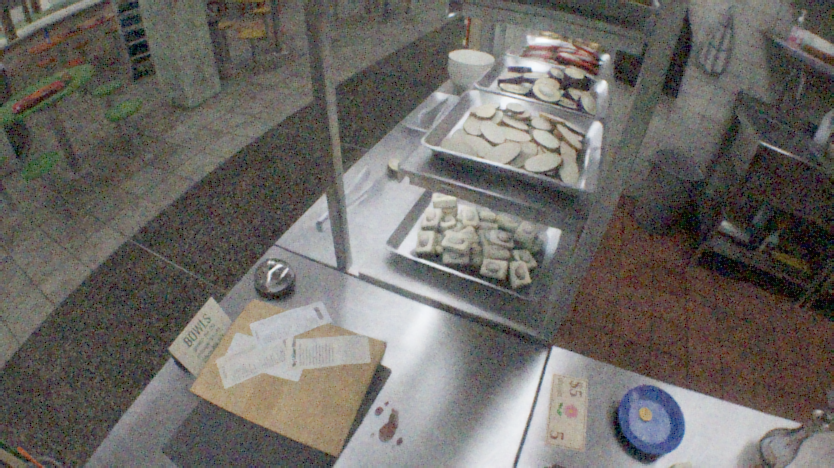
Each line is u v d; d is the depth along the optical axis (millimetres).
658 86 359
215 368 619
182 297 1769
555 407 615
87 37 4560
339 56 4195
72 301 1681
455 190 582
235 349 648
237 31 5151
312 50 497
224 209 2244
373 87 3549
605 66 1000
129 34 3769
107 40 4926
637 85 374
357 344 679
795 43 1313
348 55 4222
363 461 543
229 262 1949
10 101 1943
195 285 1828
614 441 570
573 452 560
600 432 582
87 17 4399
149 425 541
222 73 3719
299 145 2771
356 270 809
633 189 2474
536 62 914
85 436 1217
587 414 605
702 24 1656
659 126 2133
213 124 3012
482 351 689
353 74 3785
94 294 1729
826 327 1754
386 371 648
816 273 1782
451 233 794
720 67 1712
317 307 738
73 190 2361
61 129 2236
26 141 2829
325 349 664
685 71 1861
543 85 768
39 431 1175
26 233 2018
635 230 2276
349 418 581
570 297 604
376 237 880
